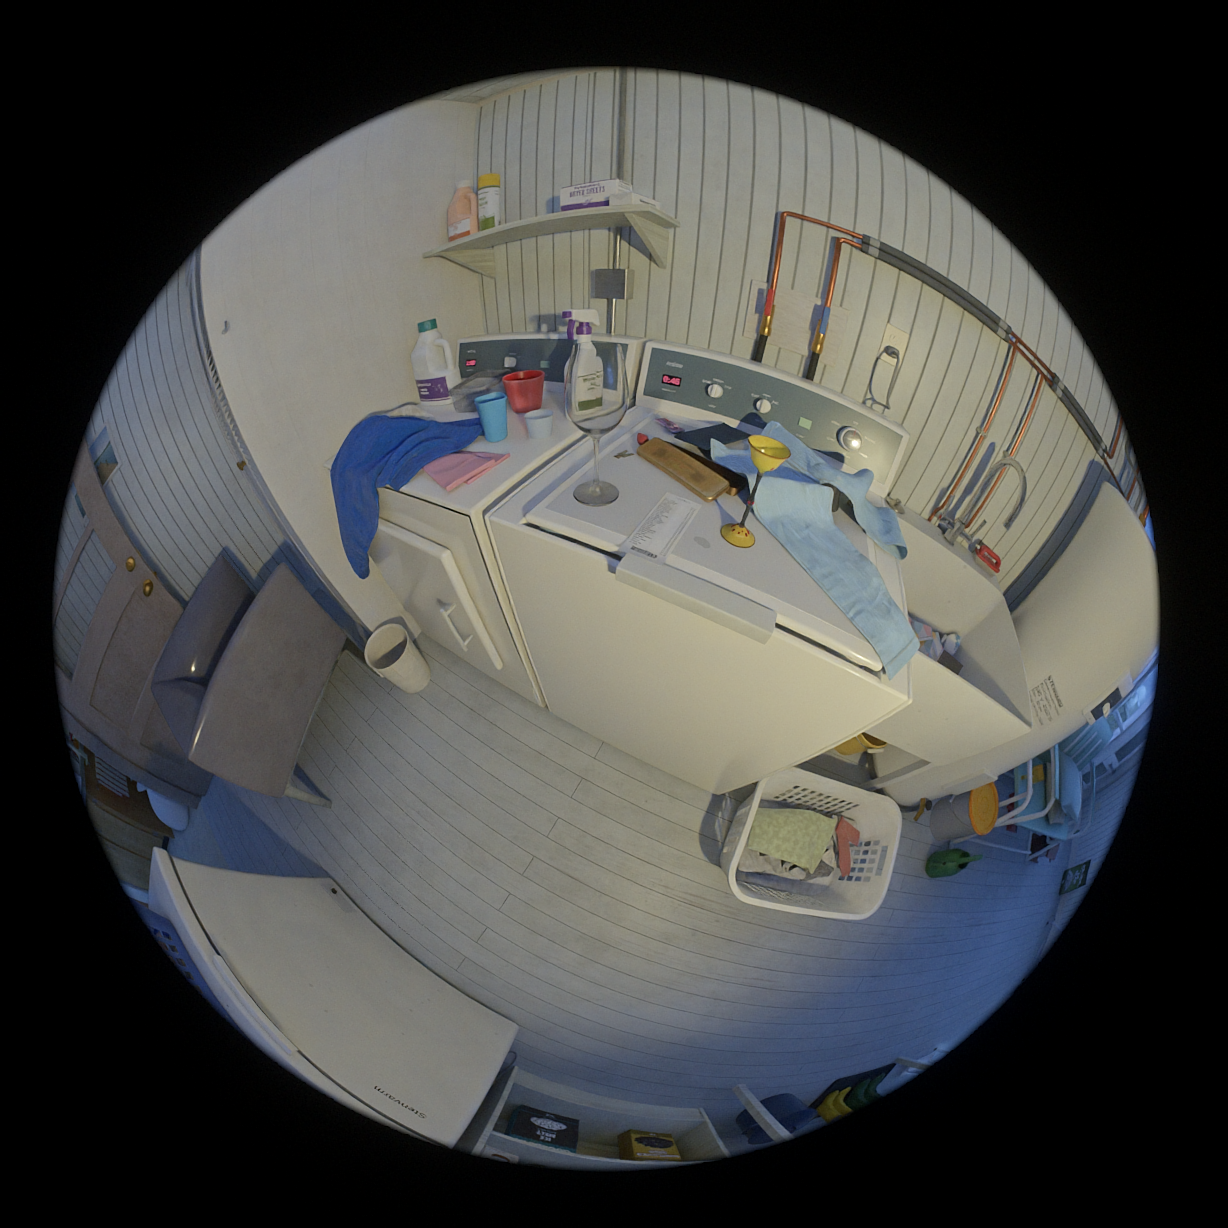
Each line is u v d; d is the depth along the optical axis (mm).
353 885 764
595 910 834
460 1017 426
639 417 726
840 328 486
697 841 974
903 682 334
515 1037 480
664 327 727
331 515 807
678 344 663
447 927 745
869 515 517
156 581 471
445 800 1026
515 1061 393
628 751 1103
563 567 492
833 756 1124
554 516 467
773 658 408
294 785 946
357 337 558
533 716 1235
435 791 1041
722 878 889
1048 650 326
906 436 492
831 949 643
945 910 562
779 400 610
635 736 932
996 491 469
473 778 1084
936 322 297
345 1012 193
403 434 640
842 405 541
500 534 507
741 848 733
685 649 494
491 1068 241
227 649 530
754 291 525
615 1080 349
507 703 1261
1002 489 448
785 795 966
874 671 359
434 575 698
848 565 427
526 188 402
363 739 1122
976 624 642
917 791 832
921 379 447
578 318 504
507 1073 333
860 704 377
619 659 621
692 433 597
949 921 508
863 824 849
